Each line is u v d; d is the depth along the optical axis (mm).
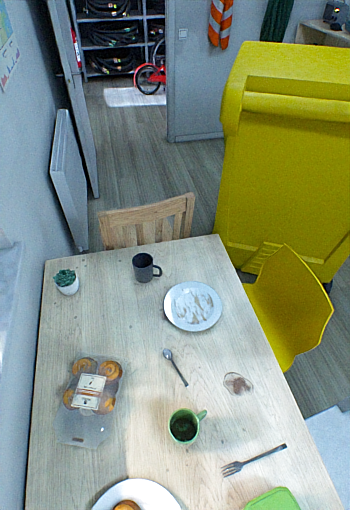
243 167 1362
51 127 1818
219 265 1176
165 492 681
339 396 1522
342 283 2017
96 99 4279
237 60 1190
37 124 1475
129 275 1144
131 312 1033
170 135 3295
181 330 985
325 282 1764
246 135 1245
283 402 831
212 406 825
